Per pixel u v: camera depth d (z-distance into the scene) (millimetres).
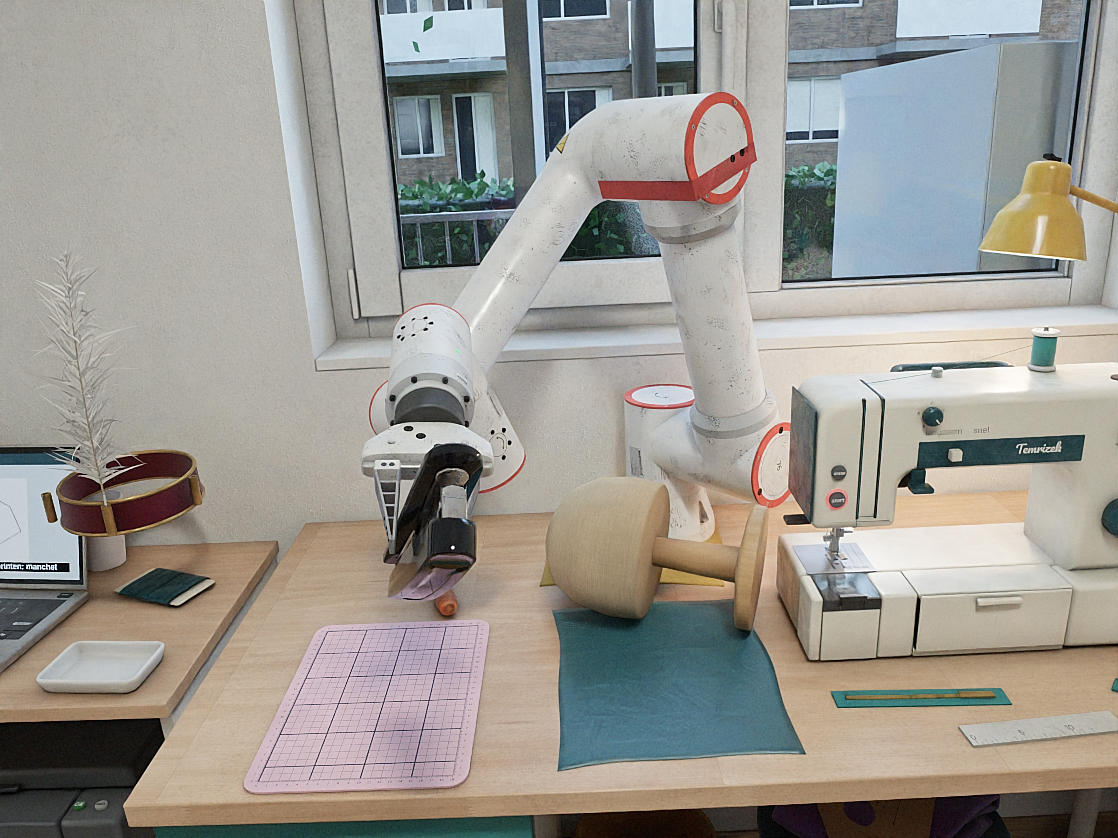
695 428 1144
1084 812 1539
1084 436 924
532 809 819
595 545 1013
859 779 809
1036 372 978
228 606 1232
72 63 1204
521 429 1380
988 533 1081
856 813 1058
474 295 987
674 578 1186
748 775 820
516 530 1356
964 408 915
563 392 1361
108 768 1182
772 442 1125
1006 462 934
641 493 1046
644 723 899
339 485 1412
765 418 1107
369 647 1056
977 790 813
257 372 1350
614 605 1027
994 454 931
